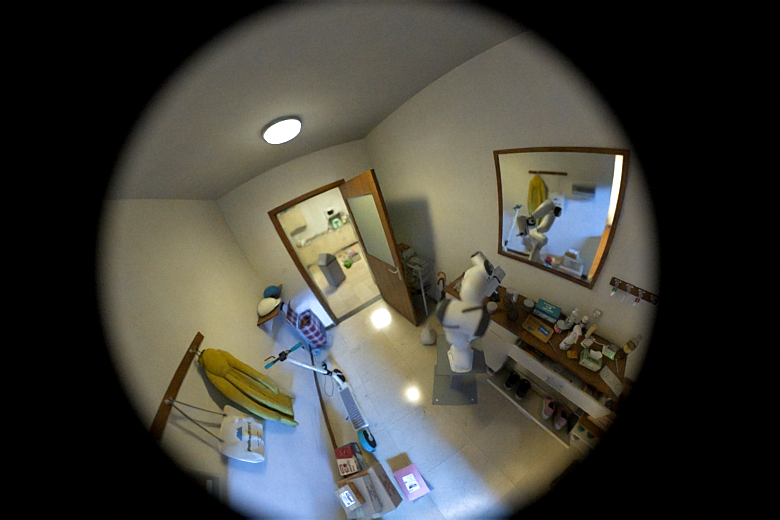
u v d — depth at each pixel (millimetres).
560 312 693
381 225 1573
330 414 1388
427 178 1362
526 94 339
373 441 1013
